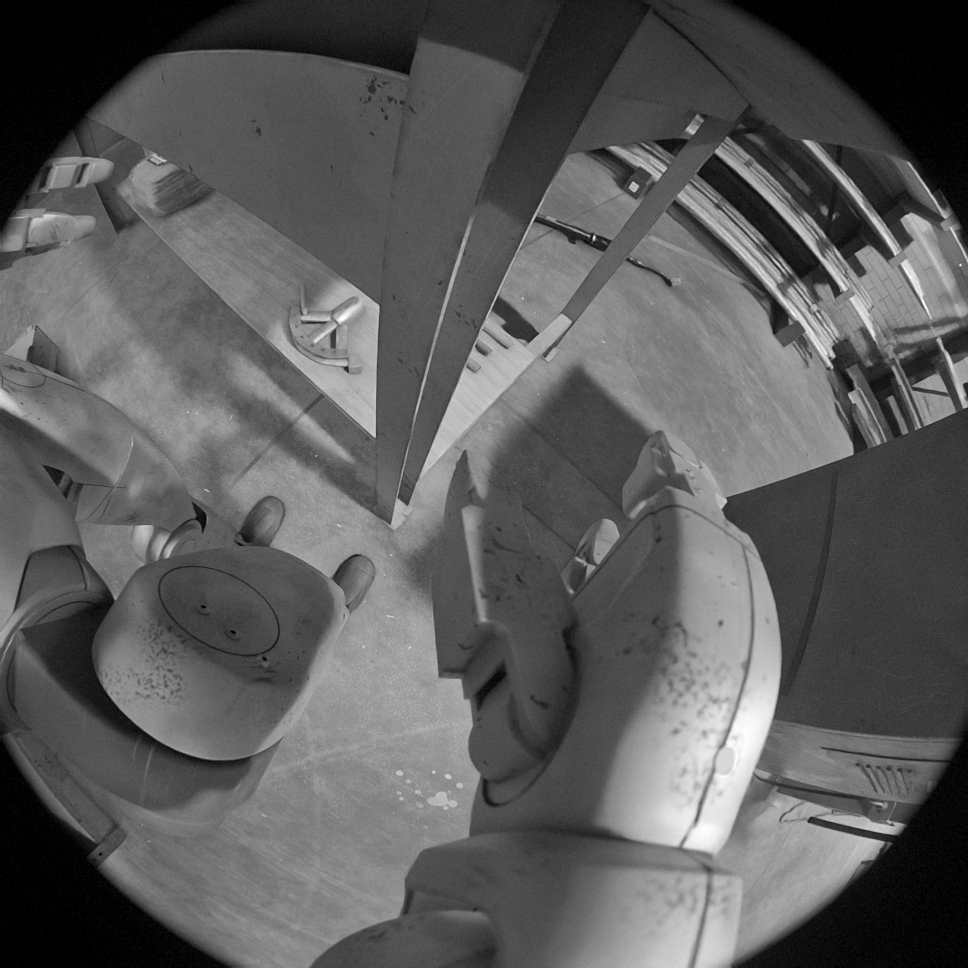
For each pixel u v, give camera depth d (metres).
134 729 0.066
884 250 0.809
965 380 0.951
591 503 0.949
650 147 1.489
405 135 0.090
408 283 0.158
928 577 0.248
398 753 0.673
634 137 0.292
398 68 0.091
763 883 0.748
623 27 0.051
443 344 0.279
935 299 0.899
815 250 1.100
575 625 0.076
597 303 1.159
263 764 0.105
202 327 0.776
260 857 0.484
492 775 0.059
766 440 1.270
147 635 0.083
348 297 0.691
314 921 0.440
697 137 0.351
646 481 0.112
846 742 0.261
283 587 0.169
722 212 1.532
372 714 0.684
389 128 0.098
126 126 0.159
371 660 0.717
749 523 0.747
